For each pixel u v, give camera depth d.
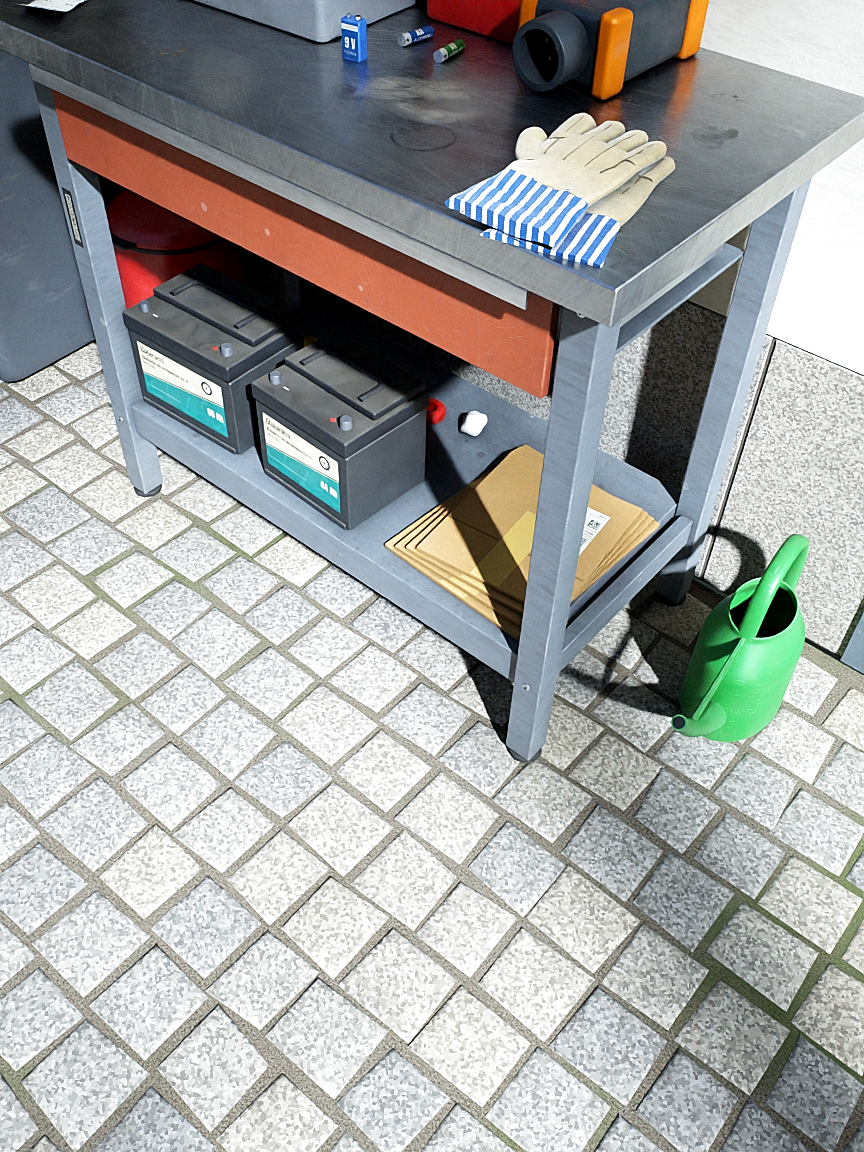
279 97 1.177
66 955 1.355
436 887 1.433
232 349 1.605
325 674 1.683
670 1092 1.257
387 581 1.559
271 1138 1.213
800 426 1.532
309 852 1.467
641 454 1.768
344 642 1.726
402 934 1.389
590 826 1.501
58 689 1.645
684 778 1.567
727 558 1.770
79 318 2.192
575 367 1.065
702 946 1.389
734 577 1.783
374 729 1.614
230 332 1.635
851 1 1.181
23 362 2.133
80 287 2.153
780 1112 1.248
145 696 1.645
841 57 1.220
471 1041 1.293
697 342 1.570
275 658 1.697
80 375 2.208
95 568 1.831
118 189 2.371
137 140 1.335
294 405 1.526
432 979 1.346
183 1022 1.304
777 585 1.448
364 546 1.578
